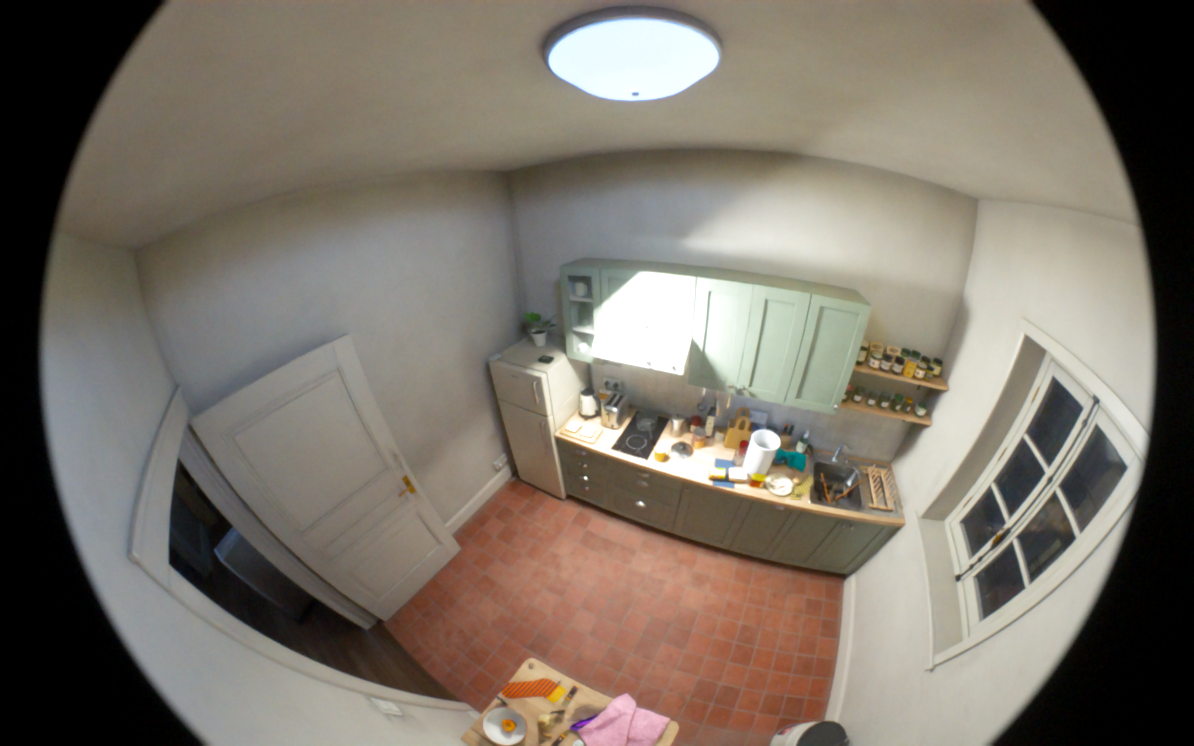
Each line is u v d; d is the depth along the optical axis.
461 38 0.338
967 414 0.888
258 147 0.386
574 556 2.229
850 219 1.301
